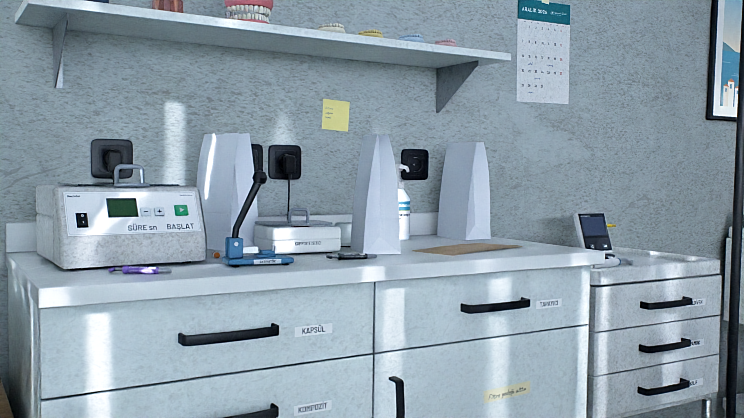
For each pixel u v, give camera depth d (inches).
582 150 90.75
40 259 53.87
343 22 72.70
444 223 75.78
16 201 58.58
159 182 64.25
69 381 43.37
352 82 73.59
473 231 73.39
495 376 60.40
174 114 64.60
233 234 51.47
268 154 69.19
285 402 50.67
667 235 99.92
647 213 97.58
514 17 83.97
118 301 43.42
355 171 74.32
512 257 59.18
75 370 43.51
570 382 64.93
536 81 86.10
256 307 49.18
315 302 51.45
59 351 42.99
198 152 65.88
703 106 102.30
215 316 47.74
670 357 73.98
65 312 43.04
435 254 60.13
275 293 49.83
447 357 57.73
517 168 85.47
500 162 84.10
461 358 58.46
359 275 51.80
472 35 81.02
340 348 52.69
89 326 43.77
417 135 77.99
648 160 97.11
